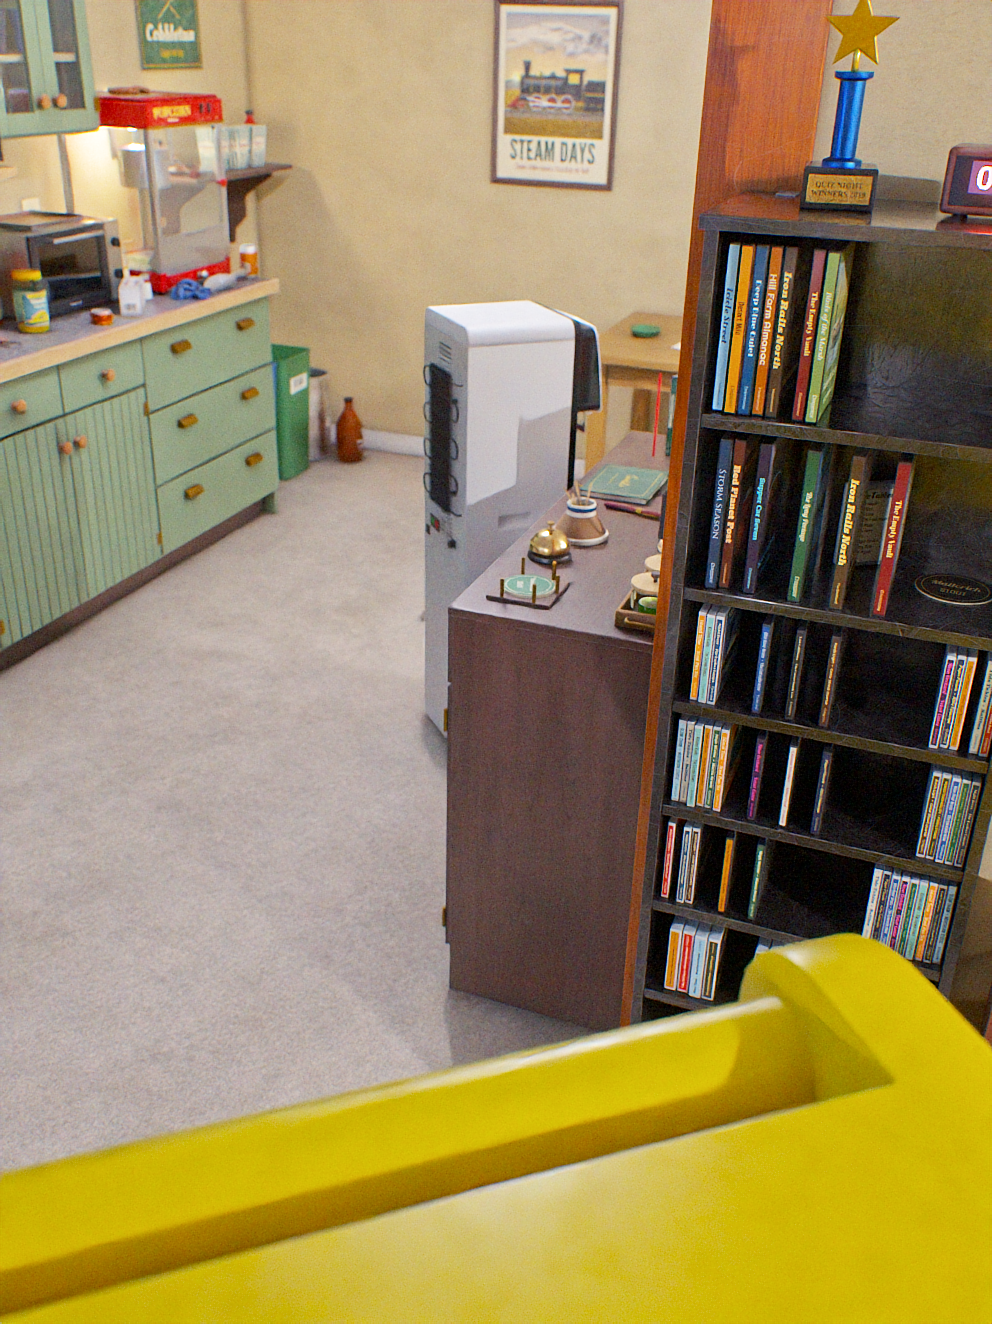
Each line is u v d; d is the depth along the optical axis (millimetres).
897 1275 534
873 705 1639
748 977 777
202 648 3947
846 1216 560
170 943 2689
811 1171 582
